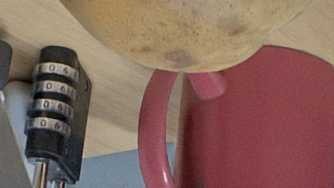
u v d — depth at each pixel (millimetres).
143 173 350
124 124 506
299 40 374
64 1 236
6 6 368
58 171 410
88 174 982
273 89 374
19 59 425
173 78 353
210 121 379
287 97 374
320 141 377
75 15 238
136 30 227
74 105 416
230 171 367
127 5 220
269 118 370
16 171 68
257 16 225
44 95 397
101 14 226
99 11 226
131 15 222
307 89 379
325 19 351
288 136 369
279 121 370
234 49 237
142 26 225
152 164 345
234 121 373
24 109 439
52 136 392
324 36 367
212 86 378
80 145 431
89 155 573
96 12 227
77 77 408
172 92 450
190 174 380
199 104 387
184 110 399
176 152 400
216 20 222
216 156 372
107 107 481
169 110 476
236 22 224
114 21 226
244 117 372
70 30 387
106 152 563
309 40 373
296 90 376
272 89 374
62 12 370
